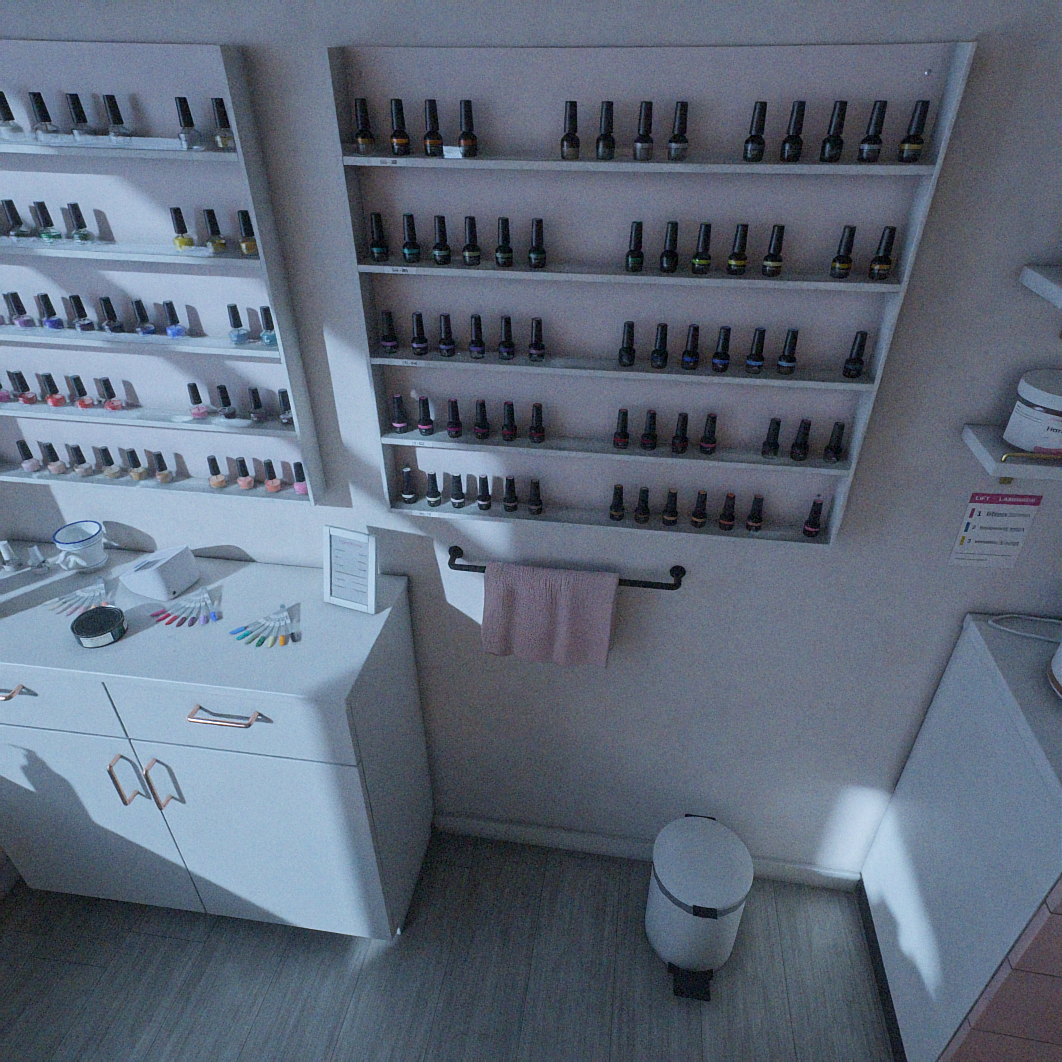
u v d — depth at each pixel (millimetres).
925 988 1418
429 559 1484
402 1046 1566
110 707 1340
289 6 997
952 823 1355
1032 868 1098
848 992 1655
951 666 1406
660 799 1785
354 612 1414
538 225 1062
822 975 1684
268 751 1343
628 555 1403
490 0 958
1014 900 1139
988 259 1034
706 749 1664
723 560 1376
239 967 1699
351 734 1284
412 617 1579
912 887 1506
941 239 1029
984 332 1087
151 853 1605
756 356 1114
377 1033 1586
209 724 1325
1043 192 982
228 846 1544
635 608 1472
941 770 1414
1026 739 1130
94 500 1533
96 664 1298
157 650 1327
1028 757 1128
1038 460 1060
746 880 1568
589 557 1420
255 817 1469
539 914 1796
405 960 1708
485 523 1413
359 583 1400
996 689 1229
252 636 1351
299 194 1128
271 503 1466
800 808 1724
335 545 1393
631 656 1544
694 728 1633
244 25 1017
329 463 1392
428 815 1882
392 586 1482
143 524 1549
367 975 1682
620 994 1648
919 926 1461
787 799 1714
